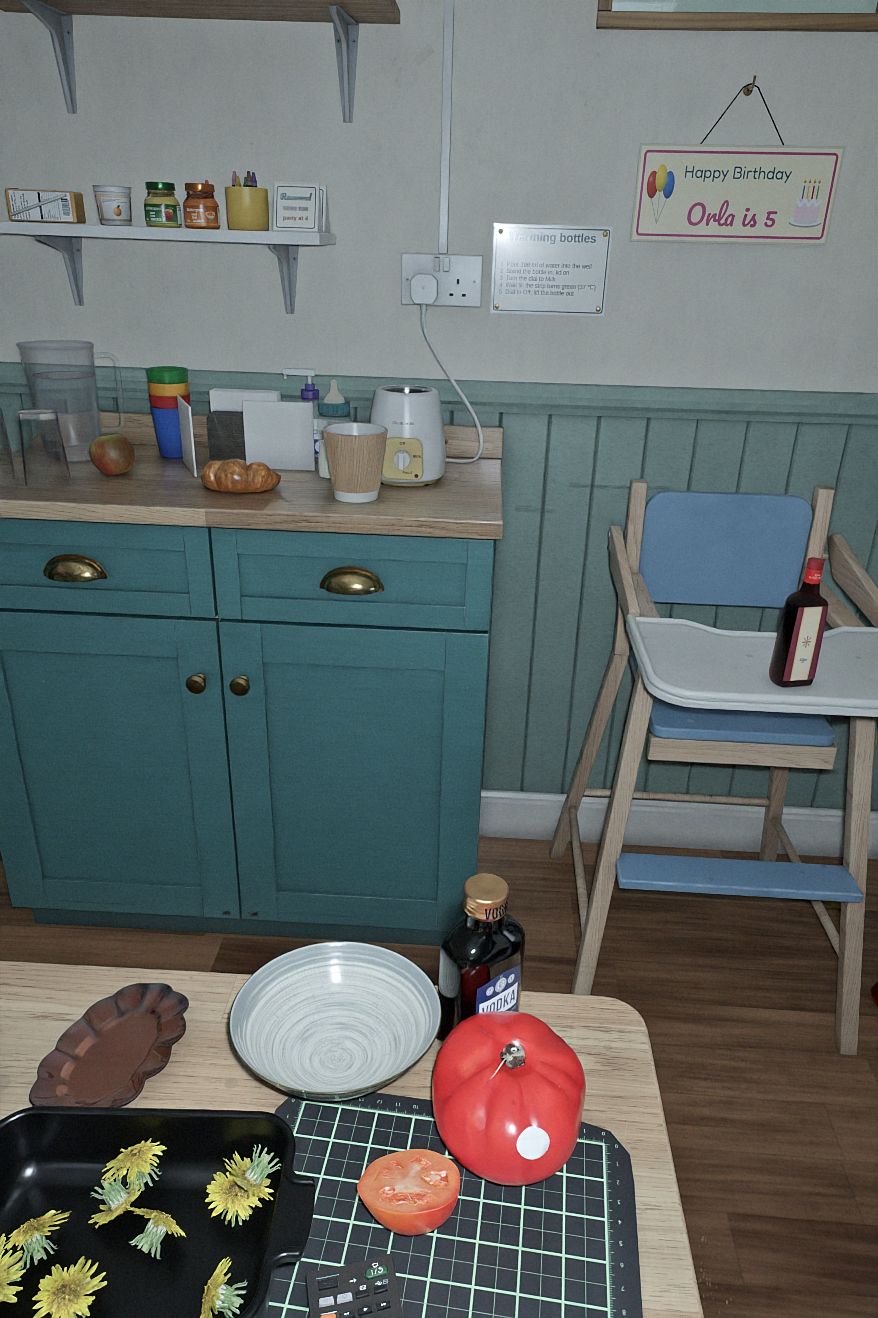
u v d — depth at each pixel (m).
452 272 1.627
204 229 1.503
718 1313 1.220
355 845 1.680
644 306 1.672
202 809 1.656
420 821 1.650
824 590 1.629
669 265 1.641
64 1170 0.569
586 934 1.572
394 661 1.511
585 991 1.602
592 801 2.108
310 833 1.675
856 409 1.710
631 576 1.520
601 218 1.616
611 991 1.727
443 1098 0.576
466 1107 0.559
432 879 1.703
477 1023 0.612
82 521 1.442
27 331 1.751
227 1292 0.491
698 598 1.723
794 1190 1.379
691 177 1.565
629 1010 0.712
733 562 1.690
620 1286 0.524
